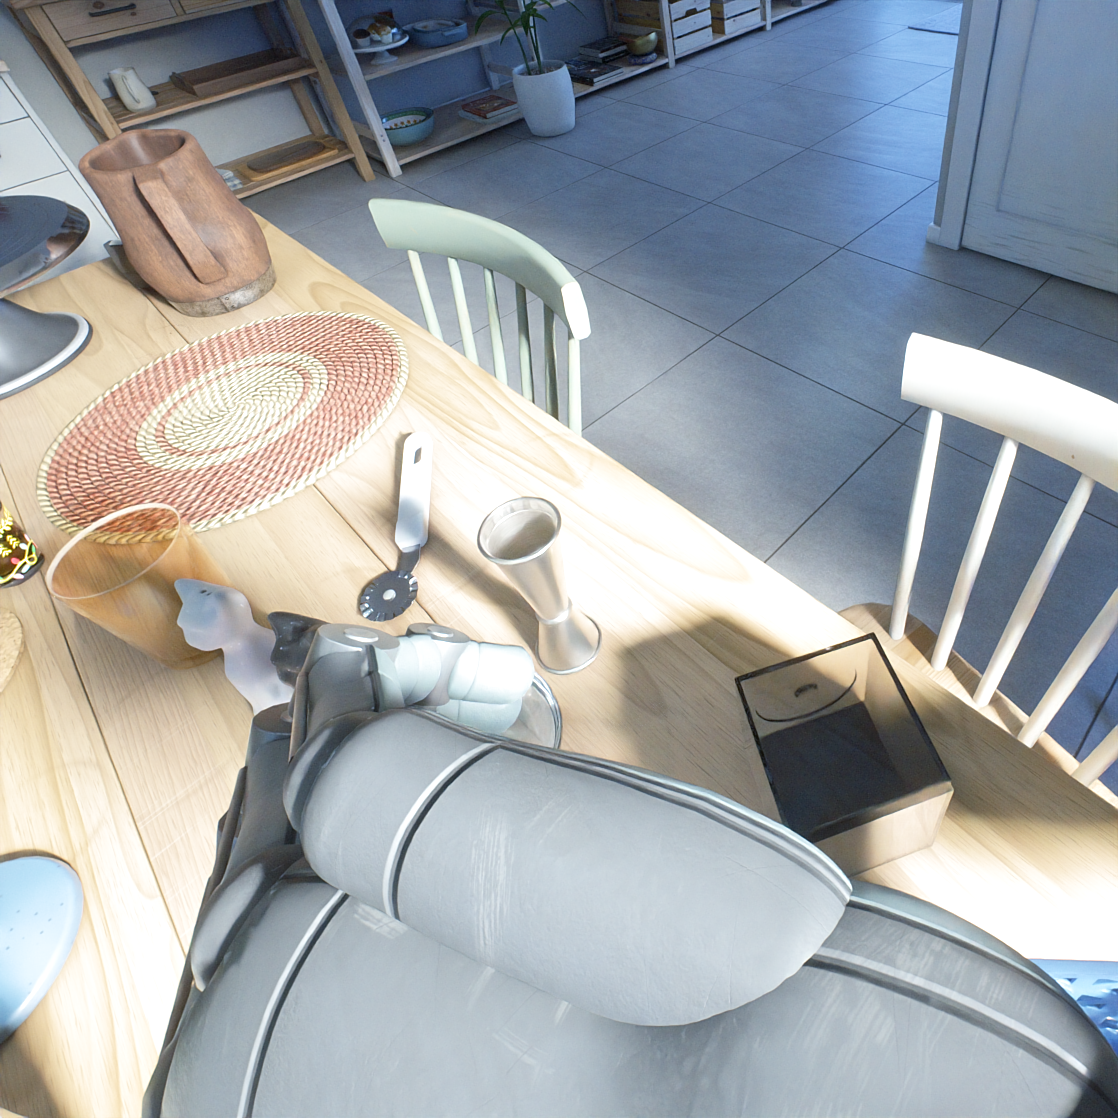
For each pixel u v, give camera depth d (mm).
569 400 815
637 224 2519
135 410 671
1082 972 223
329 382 679
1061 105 1781
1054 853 346
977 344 1846
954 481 1502
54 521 568
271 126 3068
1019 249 2074
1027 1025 74
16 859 375
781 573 1364
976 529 633
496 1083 77
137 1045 320
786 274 2183
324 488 578
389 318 768
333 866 92
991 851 349
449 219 840
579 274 2288
